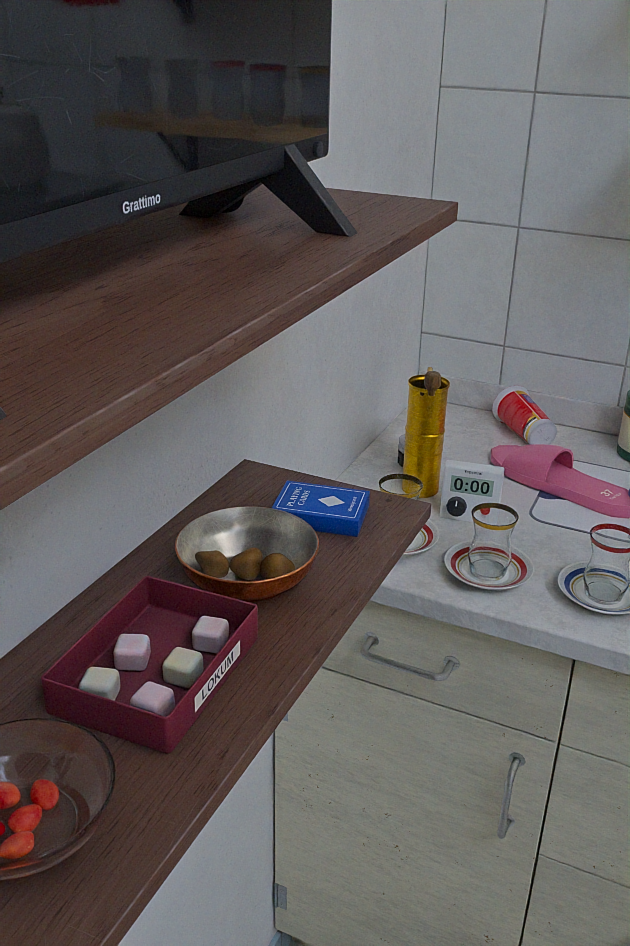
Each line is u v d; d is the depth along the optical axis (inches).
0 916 21.66
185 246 27.15
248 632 30.07
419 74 53.12
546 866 49.33
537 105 54.60
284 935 64.32
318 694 51.36
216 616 31.33
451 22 54.74
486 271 60.12
